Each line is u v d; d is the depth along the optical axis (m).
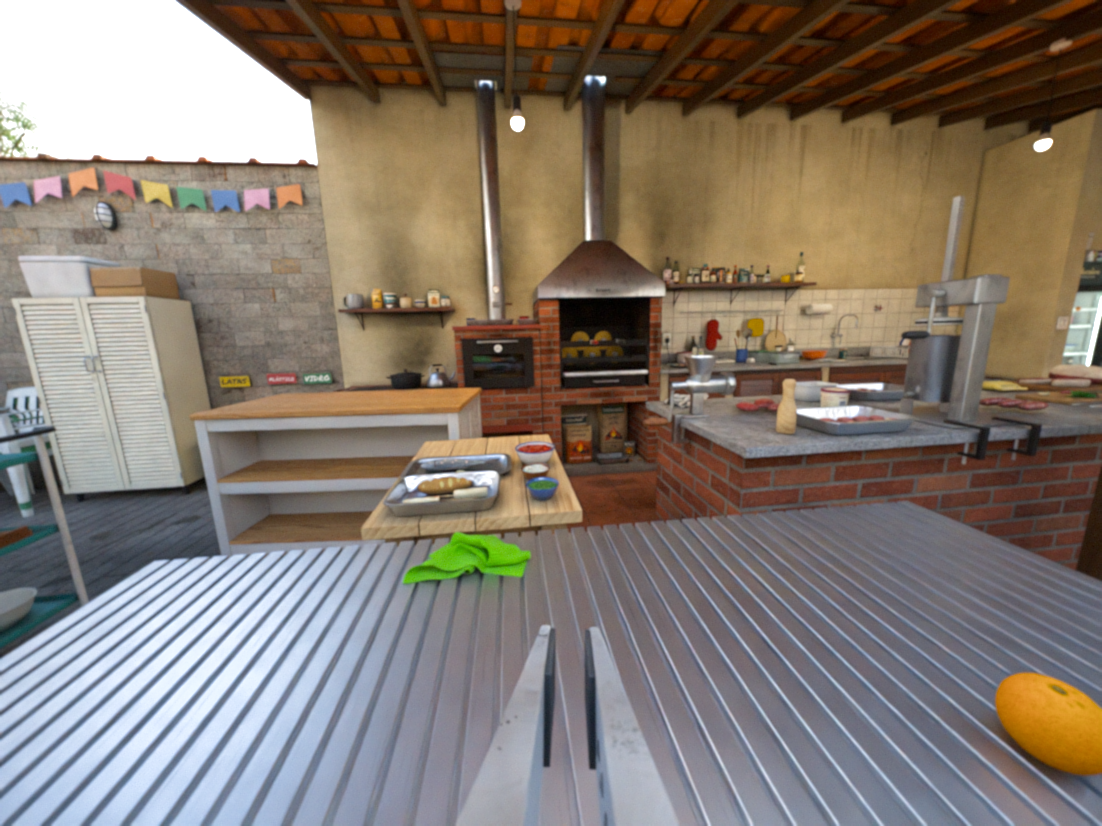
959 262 4.012
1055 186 3.349
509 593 0.647
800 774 0.377
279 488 1.805
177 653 0.539
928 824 0.332
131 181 2.960
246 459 1.977
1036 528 1.287
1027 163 3.519
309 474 1.830
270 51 2.535
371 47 2.507
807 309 3.825
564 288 2.921
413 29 2.062
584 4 2.116
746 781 0.368
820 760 0.384
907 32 2.314
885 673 0.481
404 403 1.855
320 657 0.526
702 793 0.359
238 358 3.319
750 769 0.378
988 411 1.362
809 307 3.795
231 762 0.396
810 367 3.304
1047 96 2.972
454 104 3.179
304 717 0.450
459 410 1.742
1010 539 1.281
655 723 0.425
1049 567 0.676
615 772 0.070
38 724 0.441
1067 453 1.246
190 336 3.160
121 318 2.782
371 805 0.360
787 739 0.404
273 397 2.177
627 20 2.200
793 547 0.759
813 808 0.345
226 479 1.792
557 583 0.669
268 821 0.346
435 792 0.366
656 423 1.385
